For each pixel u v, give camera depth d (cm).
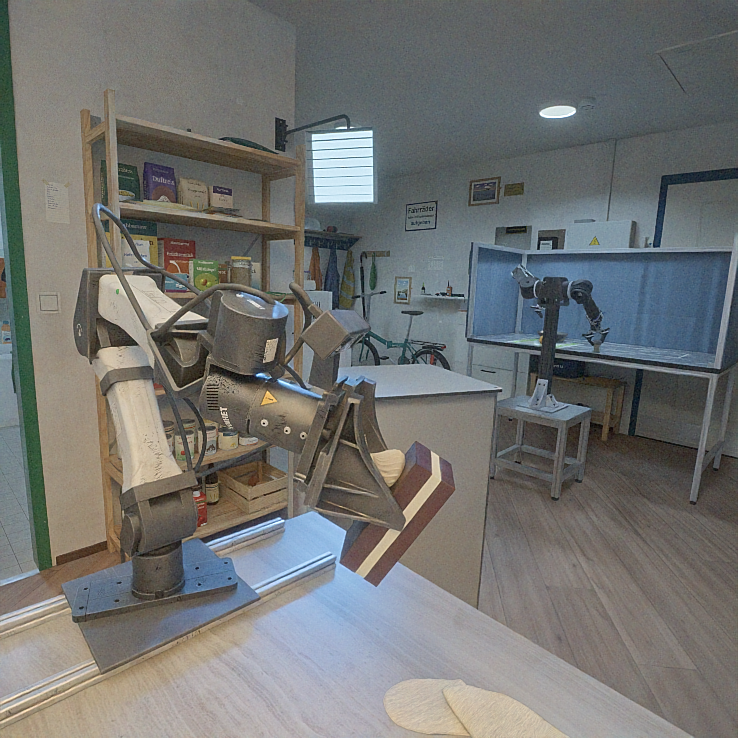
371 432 45.4
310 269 551.5
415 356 511.6
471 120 349.2
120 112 179.8
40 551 181.6
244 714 48.3
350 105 329.1
